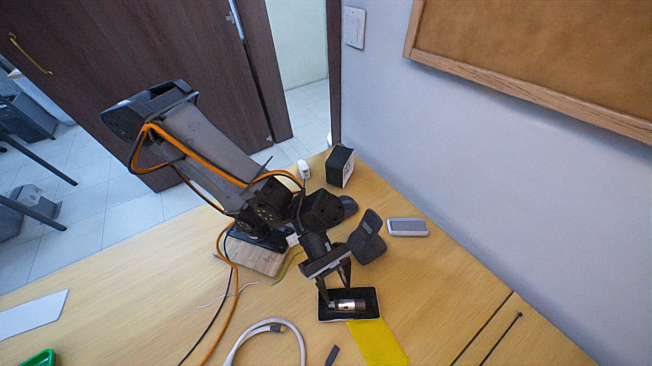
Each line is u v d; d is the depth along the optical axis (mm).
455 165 486
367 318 434
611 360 385
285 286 492
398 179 692
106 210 1598
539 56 282
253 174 349
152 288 499
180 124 288
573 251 361
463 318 436
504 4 288
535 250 416
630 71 227
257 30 1394
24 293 499
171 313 462
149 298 484
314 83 3012
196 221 622
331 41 652
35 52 945
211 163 293
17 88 2317
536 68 290
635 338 339
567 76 268
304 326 437
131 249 569
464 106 409
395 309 452
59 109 2296
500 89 330
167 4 1084
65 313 468
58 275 527
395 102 554
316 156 801
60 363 408
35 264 1323
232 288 493
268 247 531
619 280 325
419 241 555
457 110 424
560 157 321
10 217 1490
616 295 336
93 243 1411
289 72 2747
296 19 2401
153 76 1232
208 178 385
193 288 496
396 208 628
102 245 1399
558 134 311
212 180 389
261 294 482
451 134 459
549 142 324
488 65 335
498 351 398
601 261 334
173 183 1716
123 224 1507
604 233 316
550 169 338
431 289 476
